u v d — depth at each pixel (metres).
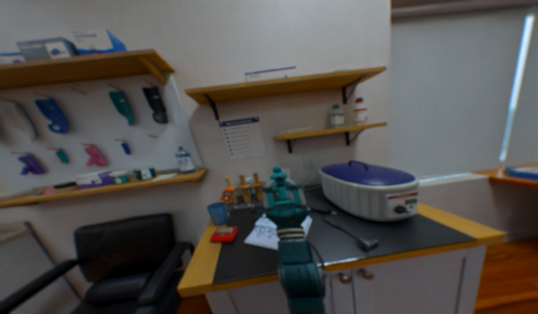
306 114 0.854
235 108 0.819
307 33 0.758
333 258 0.394
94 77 0.710
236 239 0.522
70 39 0.695
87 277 0.785
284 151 0.897
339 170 0.636
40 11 0.664
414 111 0.982
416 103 0.970
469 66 0.938
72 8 0.669
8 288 0.770
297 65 0.790
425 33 0.874
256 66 0.777
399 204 0.467
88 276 0.784
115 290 0.698
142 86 0.747
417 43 0.884
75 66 0.611
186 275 0.401
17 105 0.705
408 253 0.393
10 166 0.791
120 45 0.655
